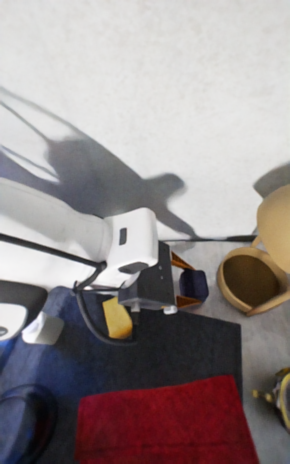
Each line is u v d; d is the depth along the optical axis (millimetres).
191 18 172
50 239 178
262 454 288
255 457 283
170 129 256
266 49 188
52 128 258
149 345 366
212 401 313
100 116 244
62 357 362
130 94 222
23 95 225
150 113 239
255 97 222
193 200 370
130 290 260
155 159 295
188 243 484
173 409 308
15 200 166
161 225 442
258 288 411
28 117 246
